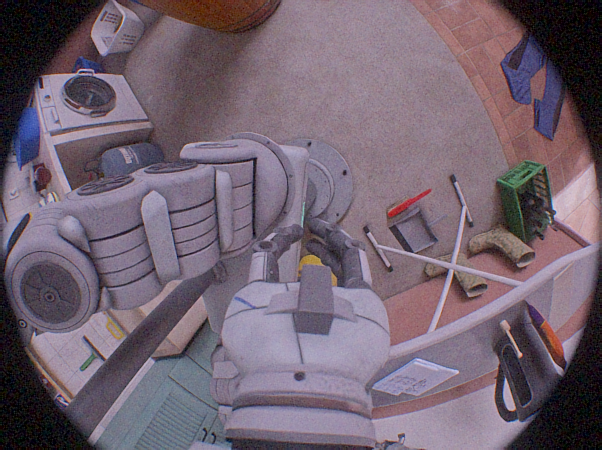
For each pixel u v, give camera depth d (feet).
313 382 0.198
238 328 0.307
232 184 0.817
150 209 0.514
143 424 1.724
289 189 1.181
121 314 3.115
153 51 3.400
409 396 1.764
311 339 0.261
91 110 2.623
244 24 2.666
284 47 3.053
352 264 0.472
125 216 0.455
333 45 2.881
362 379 0.250
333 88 3.228
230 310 0.351
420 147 3.287
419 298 4.032
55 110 1.867
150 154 4.026
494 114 2.601
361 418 0.174
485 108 2.625
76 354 2.156
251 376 0.222
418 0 2.067
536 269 2.277
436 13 2.099
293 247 1.362
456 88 2.657
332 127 3.524
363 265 0.470
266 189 0.969
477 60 2.275
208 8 1.821
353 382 0.212
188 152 0.742
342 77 3.110
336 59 2.988
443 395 2.057
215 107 3.790
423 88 2.843
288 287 0.356
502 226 3.250
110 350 2.815
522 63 1.875
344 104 3.308
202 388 2.858
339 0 2.435
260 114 3.689
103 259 0.434
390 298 4.655
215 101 3.736
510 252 2.703
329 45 2.895
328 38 2.838
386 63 2.823
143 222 0.535
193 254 0.702
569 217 2.614
